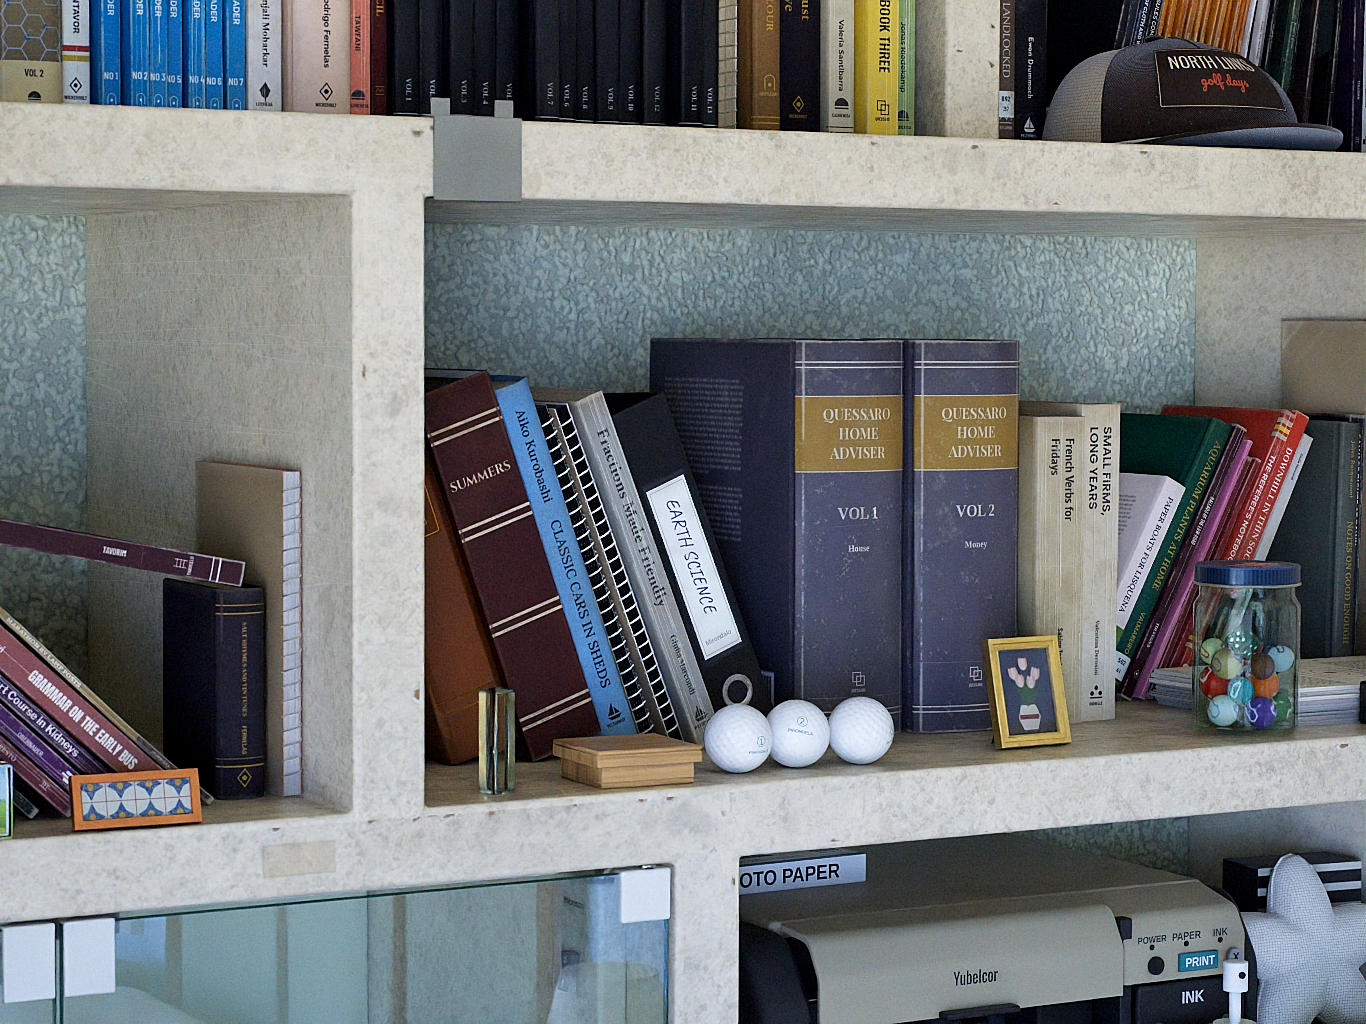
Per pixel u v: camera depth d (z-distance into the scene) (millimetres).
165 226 2074
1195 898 2293
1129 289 2652
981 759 2069
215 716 1881
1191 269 2682
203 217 2015
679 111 2101
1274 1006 2403
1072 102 2262
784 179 1950
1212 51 2259
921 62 2221
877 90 2174
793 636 2160
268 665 1907
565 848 1900
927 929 2164
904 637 2203
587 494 2068
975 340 2266
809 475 2150
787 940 2191
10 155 1714
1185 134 2163
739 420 2213
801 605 2155
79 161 1733
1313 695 2260
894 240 2537
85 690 1813
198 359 2029
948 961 2159
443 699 2017
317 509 1868
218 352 1998
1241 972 2190
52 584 2215
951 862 2392
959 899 2239
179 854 1781
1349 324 2503
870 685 2175
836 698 2163
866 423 2162
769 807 1967
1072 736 2186
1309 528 2490
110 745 1815
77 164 1732
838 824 1993
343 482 1834
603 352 2415
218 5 1957
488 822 1874
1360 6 2440
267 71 1975
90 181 1736
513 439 2033
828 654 2160
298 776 1896
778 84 2134
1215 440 2414
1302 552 2497
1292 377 2564
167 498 2083
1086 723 2257
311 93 1970
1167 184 2091
